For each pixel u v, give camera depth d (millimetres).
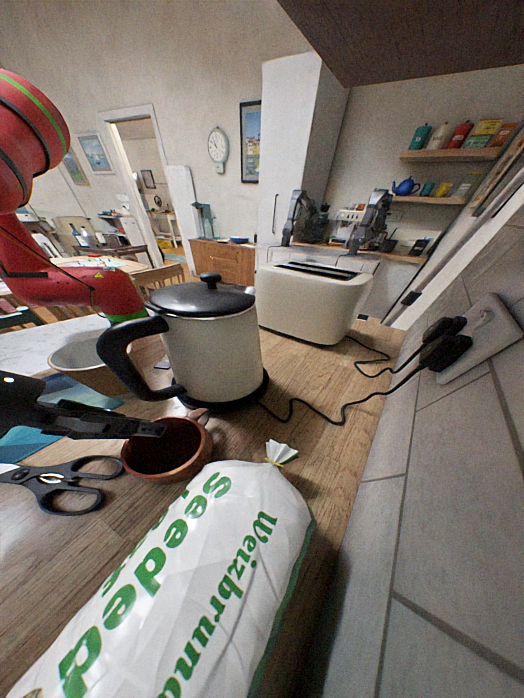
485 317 195
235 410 329
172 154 2350
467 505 115
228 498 143
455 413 173
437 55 257
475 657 77
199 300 198
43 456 266
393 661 101
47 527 210
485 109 1301
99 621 103
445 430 171
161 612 102
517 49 241
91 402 336
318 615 173
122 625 99
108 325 753
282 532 131
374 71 293
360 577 156
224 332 211
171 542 126
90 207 3606
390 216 1871
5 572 184
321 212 1917
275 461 213
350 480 260
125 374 210
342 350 499
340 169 1804
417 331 471
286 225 1620
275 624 110
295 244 1945
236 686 91
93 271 548
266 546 124
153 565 117
